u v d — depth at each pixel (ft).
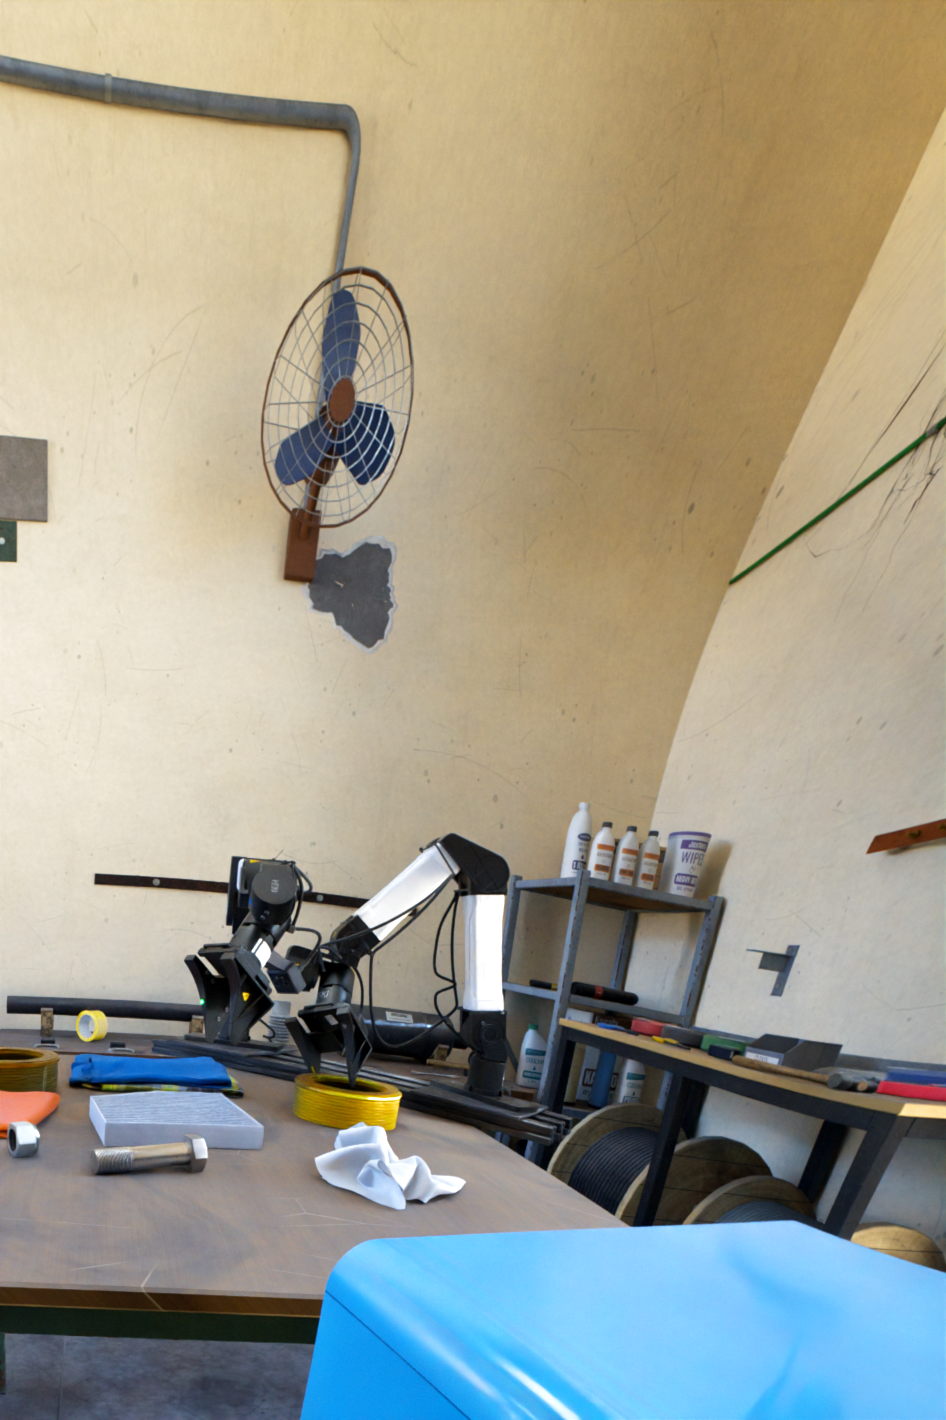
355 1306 1.153
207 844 8.429
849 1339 0.987
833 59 5.970
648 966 8.420
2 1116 3.275
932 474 5.645
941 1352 0.963
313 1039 4.035
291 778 8.061
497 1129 3.942
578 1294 1.072
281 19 5.740
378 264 6.165
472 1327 0.971
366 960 9.043
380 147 5.956
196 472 6.659
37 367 6.341
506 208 6.099
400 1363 1.051
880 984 5.553
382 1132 2.786
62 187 5.974
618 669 7.421
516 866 8.450
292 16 5.737
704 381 6.542
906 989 5.368
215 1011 3.455
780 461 6.784
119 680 7.551
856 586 5.994
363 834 8.345
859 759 5.798
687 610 7.203
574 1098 8.360
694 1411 0.790
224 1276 2.029
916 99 6.075
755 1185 5.635
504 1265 1.153
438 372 6.418
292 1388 6.400
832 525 6.256
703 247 6.253
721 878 7.137
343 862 8.505
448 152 5.983
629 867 7.049
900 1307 1.116
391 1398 1.077
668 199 6.146
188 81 5.816
